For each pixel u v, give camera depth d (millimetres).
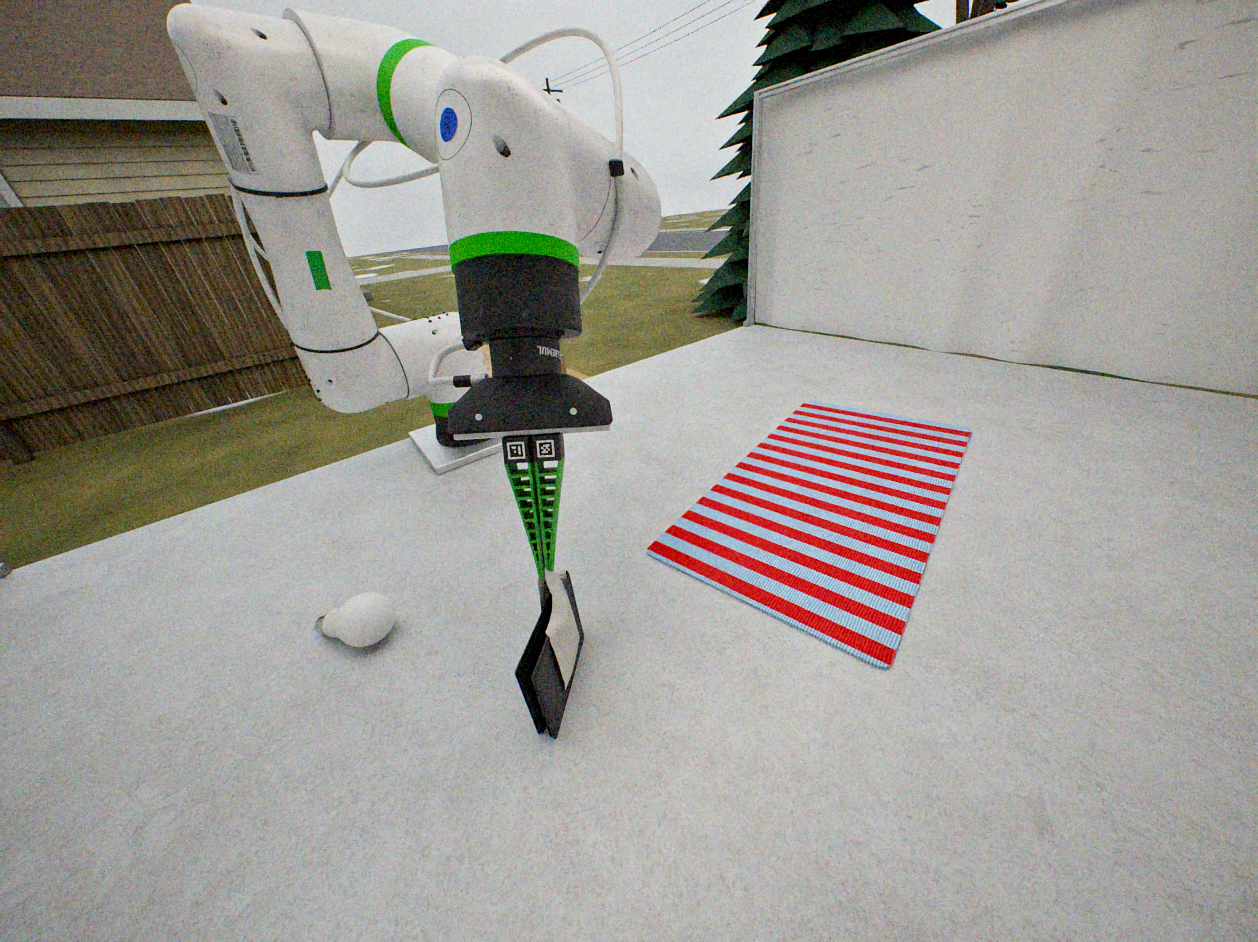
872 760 353
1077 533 545
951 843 304
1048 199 907
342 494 817
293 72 493
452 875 317
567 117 332
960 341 1124
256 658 505
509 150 300
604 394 1133
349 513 756
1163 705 366
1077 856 292
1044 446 720
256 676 483
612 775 363
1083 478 638
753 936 276
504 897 303
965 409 860
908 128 1044
